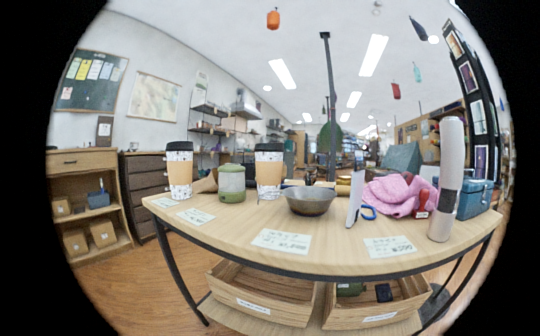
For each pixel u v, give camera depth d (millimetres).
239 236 203
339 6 871
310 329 285
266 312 329
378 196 333
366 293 410
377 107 4020
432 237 122
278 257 161
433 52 847
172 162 313
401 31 870
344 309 253
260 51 1923
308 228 237
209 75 2086
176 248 944
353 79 2599
